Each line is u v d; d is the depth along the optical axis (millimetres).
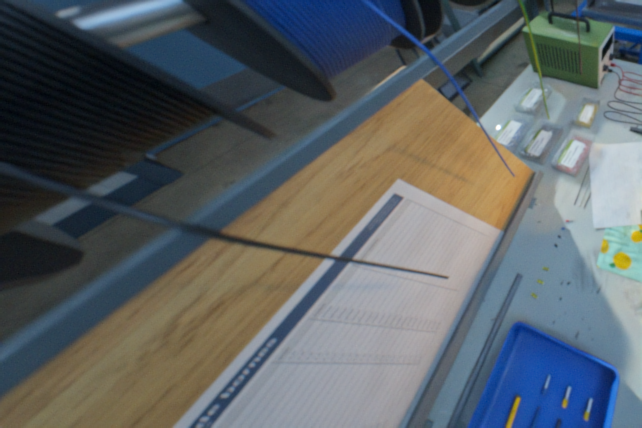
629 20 973
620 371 340
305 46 174
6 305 1033
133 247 1185
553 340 331
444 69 204
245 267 217
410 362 309
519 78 753
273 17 155
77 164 123
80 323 91
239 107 1756
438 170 363
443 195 365
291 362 232
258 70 227
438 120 372
